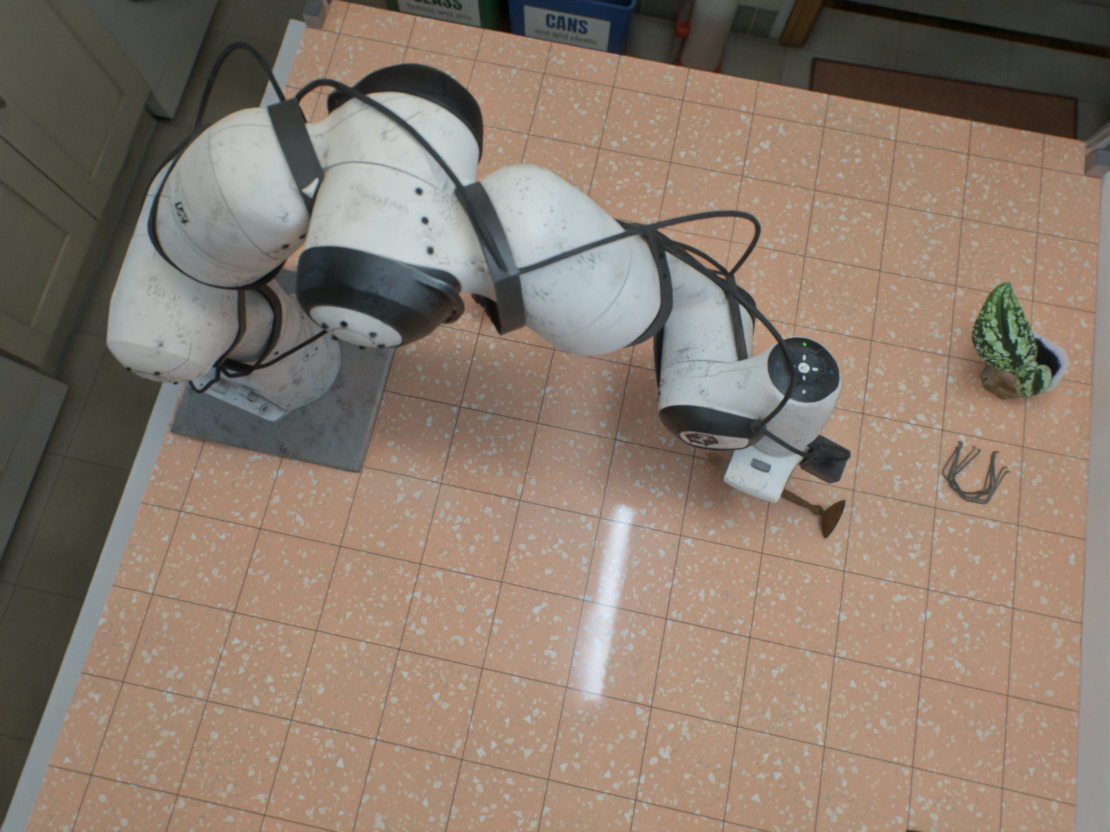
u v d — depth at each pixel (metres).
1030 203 1.208
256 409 1.089
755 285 1.170
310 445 1.087
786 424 0.764
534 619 1.046
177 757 1.000
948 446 1.111
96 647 1.032
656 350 0.846
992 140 1.235
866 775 1.003
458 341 1.143
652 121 1.238
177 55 2.016
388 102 0.553
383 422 1.112
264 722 1.011
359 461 1.082
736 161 1.221
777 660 1.036
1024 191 1.213
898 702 1.025
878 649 1.041
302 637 1.038
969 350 1.147
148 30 1.880
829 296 1.166
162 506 1.079
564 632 1.042
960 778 1.003
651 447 1.106
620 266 0.585
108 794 0.989
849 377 1.135
